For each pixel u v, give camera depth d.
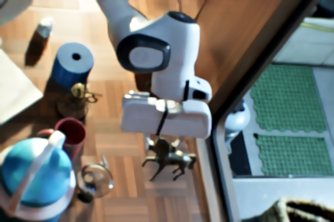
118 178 2.015
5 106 1.993
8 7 1.700
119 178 2.016
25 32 2.150
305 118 3.081
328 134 3.079
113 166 2.028
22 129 1.995
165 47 1.570
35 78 2.086
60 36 2.183
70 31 2.203
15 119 2.003
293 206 2.296
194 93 1.642
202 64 2.137
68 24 2.213
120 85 2.166
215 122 2.131
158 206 2.013
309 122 3.078
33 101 2.029
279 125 3.011
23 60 2.102
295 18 1.734
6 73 2.044
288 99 3.098
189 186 2.074
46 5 2.222
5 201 1.658
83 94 1.990
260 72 1.955
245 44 1.858
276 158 2.926
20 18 2.169
